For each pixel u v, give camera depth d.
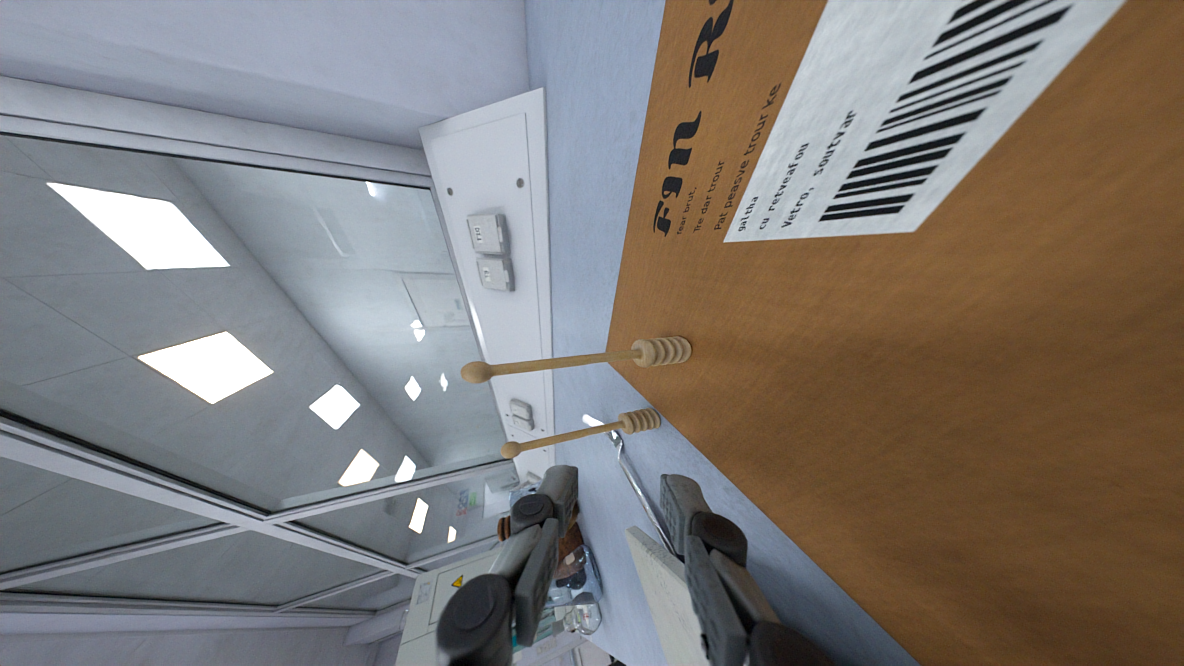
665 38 0.097
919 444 0.051
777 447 0.081
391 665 2.658
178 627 1.326
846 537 0.067
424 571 2.125
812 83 0.058
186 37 0.244
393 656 2.718
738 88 0.074
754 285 0.079
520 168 0.327
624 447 0.222
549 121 0.275
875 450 0.058
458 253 0.486
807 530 0.076
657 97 0.107
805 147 0.061
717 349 0.098
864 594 0.065
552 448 0.831
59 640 1.025
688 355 0.112
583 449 0.395
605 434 0.251
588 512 0.444
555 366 0.096
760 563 0.100
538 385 0.632
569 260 0.291
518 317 0.510
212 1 0.237
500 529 0.494
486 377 0.086
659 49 0.101
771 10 0.063
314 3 0.254
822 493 0.071
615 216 0.167
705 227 0.094
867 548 0.063
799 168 0.063
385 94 0.306
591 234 0.213
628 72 0.128
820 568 0.078
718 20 0.076
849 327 0.059
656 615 0.141
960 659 0.051
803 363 0.070
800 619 0.087
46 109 0.314
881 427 0.057
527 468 1.093
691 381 0.116
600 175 0.178
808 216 0.063
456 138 0.346
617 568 0.316
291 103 0.321
